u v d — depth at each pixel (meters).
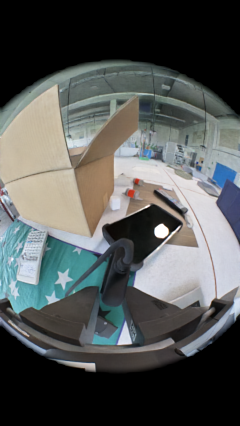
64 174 0.136
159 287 0.156
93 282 0.168
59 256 0.206
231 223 0.264
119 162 1.111
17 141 0.070
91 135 14.307
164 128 10.523
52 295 0.128
